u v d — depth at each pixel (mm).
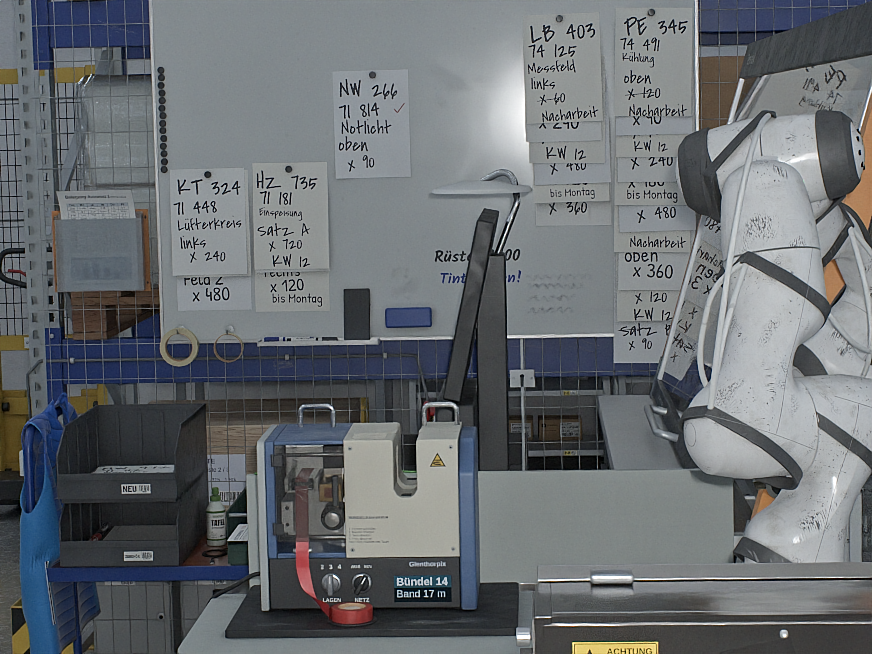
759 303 2267
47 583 5326
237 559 5300
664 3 5627
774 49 4568
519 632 1622
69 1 5781
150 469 5525
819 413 2248
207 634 2962
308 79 5697
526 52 5649
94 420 5727
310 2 5675
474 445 3021
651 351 5724
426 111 5690
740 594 1550
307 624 2959
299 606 3033
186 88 5717
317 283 5755
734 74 5715
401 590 3022
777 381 2239
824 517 2261
